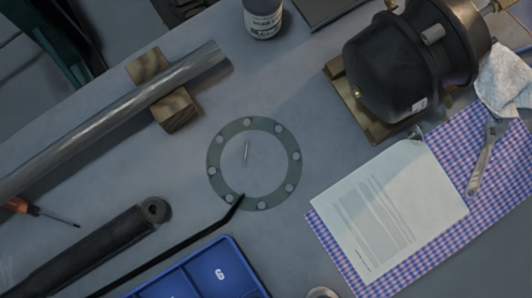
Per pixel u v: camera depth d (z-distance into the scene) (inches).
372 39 42.78
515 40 52.01
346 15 52.18
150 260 48.94
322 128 50.97
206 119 51.05
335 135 50.90
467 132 50.92
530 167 50.56
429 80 42.40
